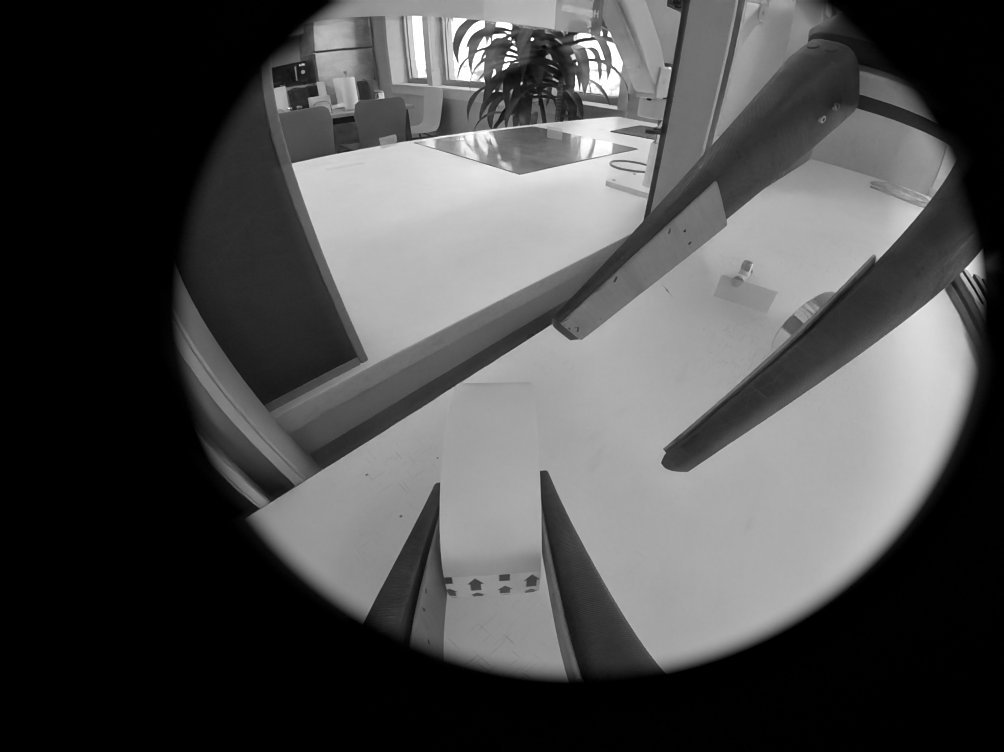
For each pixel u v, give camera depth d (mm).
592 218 618
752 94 1565
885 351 368
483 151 963
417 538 65
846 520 214
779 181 953
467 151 956
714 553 199
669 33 1655
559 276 470
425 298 394
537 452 70
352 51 3235
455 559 60
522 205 647
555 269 465
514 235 541
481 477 65
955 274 64
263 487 224
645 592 180
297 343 250
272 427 217
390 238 508
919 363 354
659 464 249
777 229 643
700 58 410
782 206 763
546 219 600
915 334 399
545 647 154
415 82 3465
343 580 167
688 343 361
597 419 278
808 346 63
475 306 388
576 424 273
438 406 277
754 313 413
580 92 2364
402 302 385
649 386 310
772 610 168
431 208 610
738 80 1573
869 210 825
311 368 268
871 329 60
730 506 225
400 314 368
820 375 66
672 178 514
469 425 72
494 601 172
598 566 191
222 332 202
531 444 71
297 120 1860
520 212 618
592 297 96
